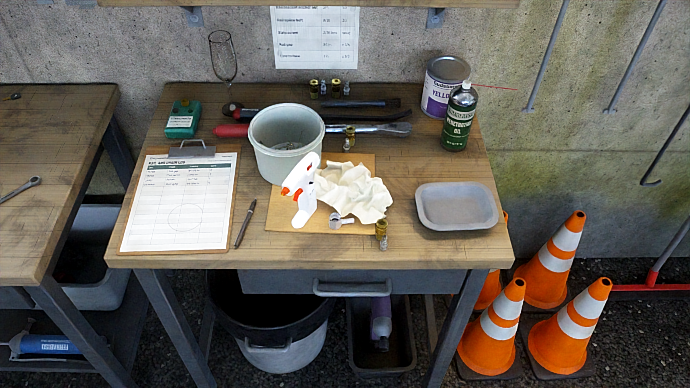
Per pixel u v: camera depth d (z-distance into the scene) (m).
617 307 1.956
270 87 1.400
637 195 1.801
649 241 2.015
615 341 1.864
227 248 1.048
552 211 1.866
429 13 1.264
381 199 1.104
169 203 1.123
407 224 1.098
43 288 1.092
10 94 1.373
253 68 1.390
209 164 1.202
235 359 1.807
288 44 1.333
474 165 1.215
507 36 1.319
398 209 1.124
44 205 1.119
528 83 1.432
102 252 1.826
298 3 0.960
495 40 1.328
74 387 1.729
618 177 1.729
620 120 1.536
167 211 1.108
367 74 1.408
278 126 1.208
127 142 1.592
